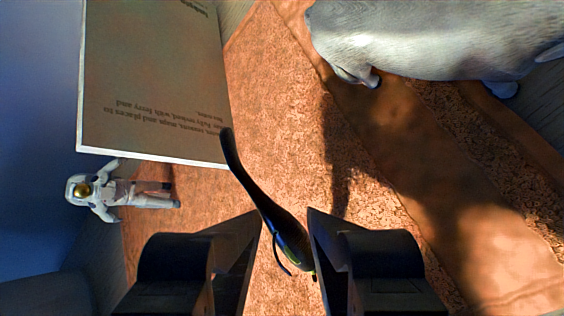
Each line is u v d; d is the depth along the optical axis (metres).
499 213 0.144
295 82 0.245
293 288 0.222
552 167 0.134
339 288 0.116
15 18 0.344
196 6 0.316
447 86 0.166
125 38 0.237
